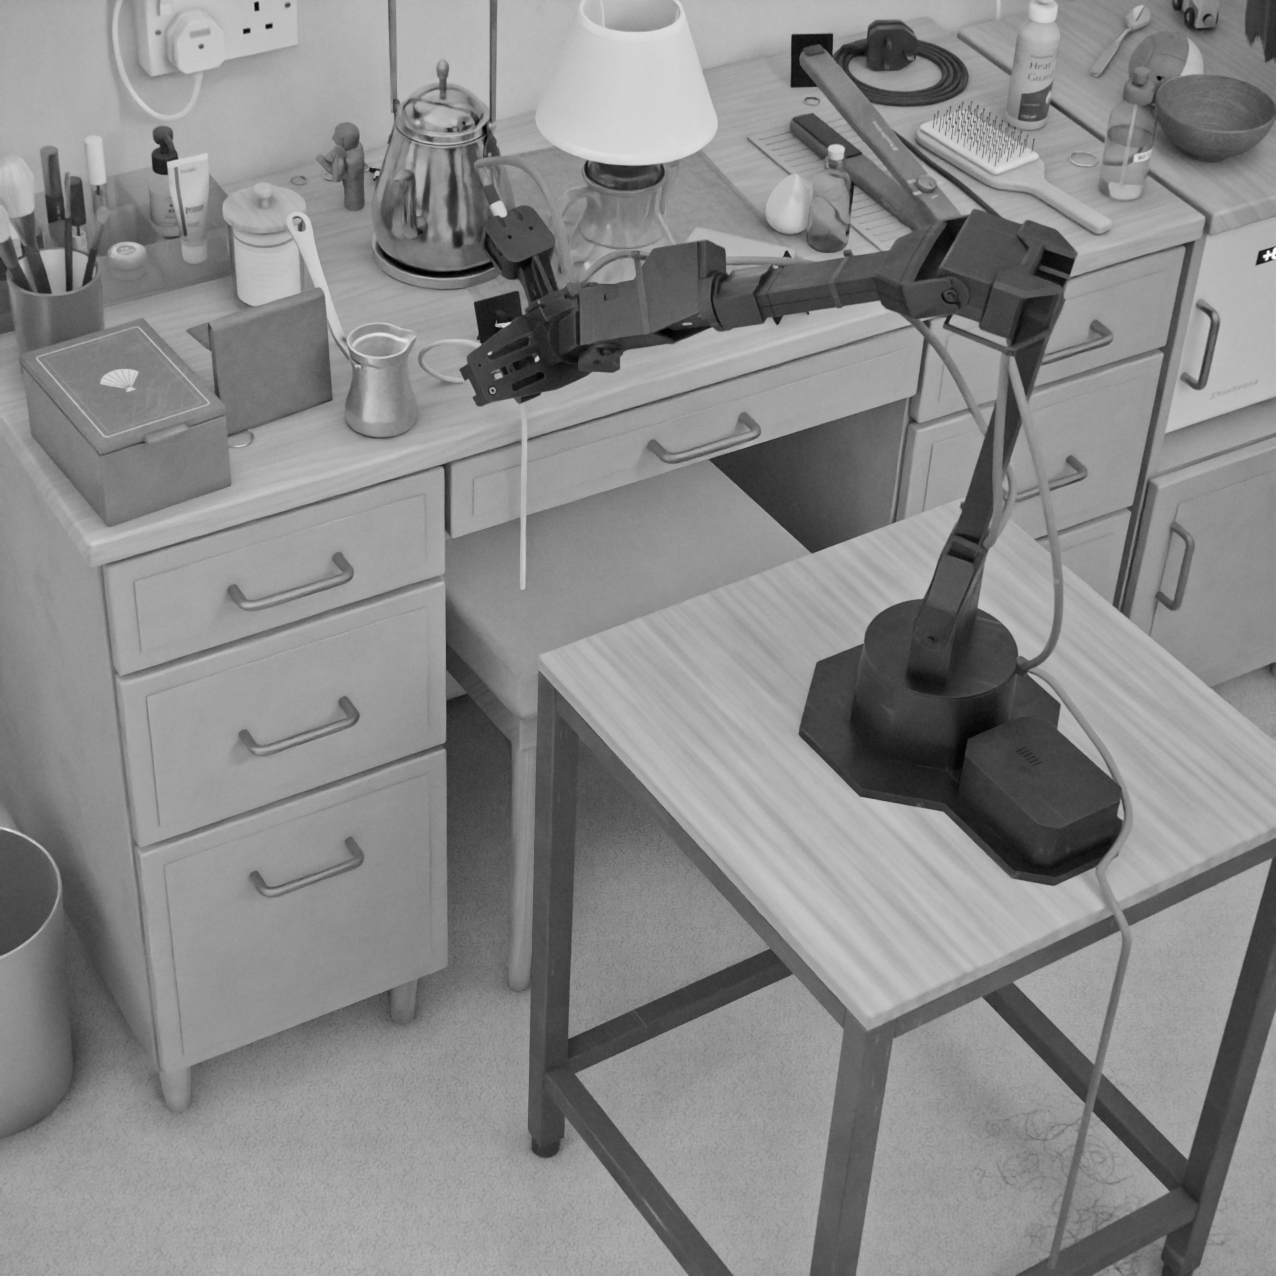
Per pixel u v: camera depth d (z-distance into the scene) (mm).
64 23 2333
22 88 2350
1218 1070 2301
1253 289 2719
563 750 2224
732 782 2067
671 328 1980
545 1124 2536
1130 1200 2563
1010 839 2005
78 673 2289
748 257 2015
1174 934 2843
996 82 2719
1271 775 2098
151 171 2469
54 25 2329
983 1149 2605
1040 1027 2553
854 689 2145
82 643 2240
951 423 2519
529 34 2598
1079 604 2257
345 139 2421
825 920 1954
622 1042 2530
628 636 2200
